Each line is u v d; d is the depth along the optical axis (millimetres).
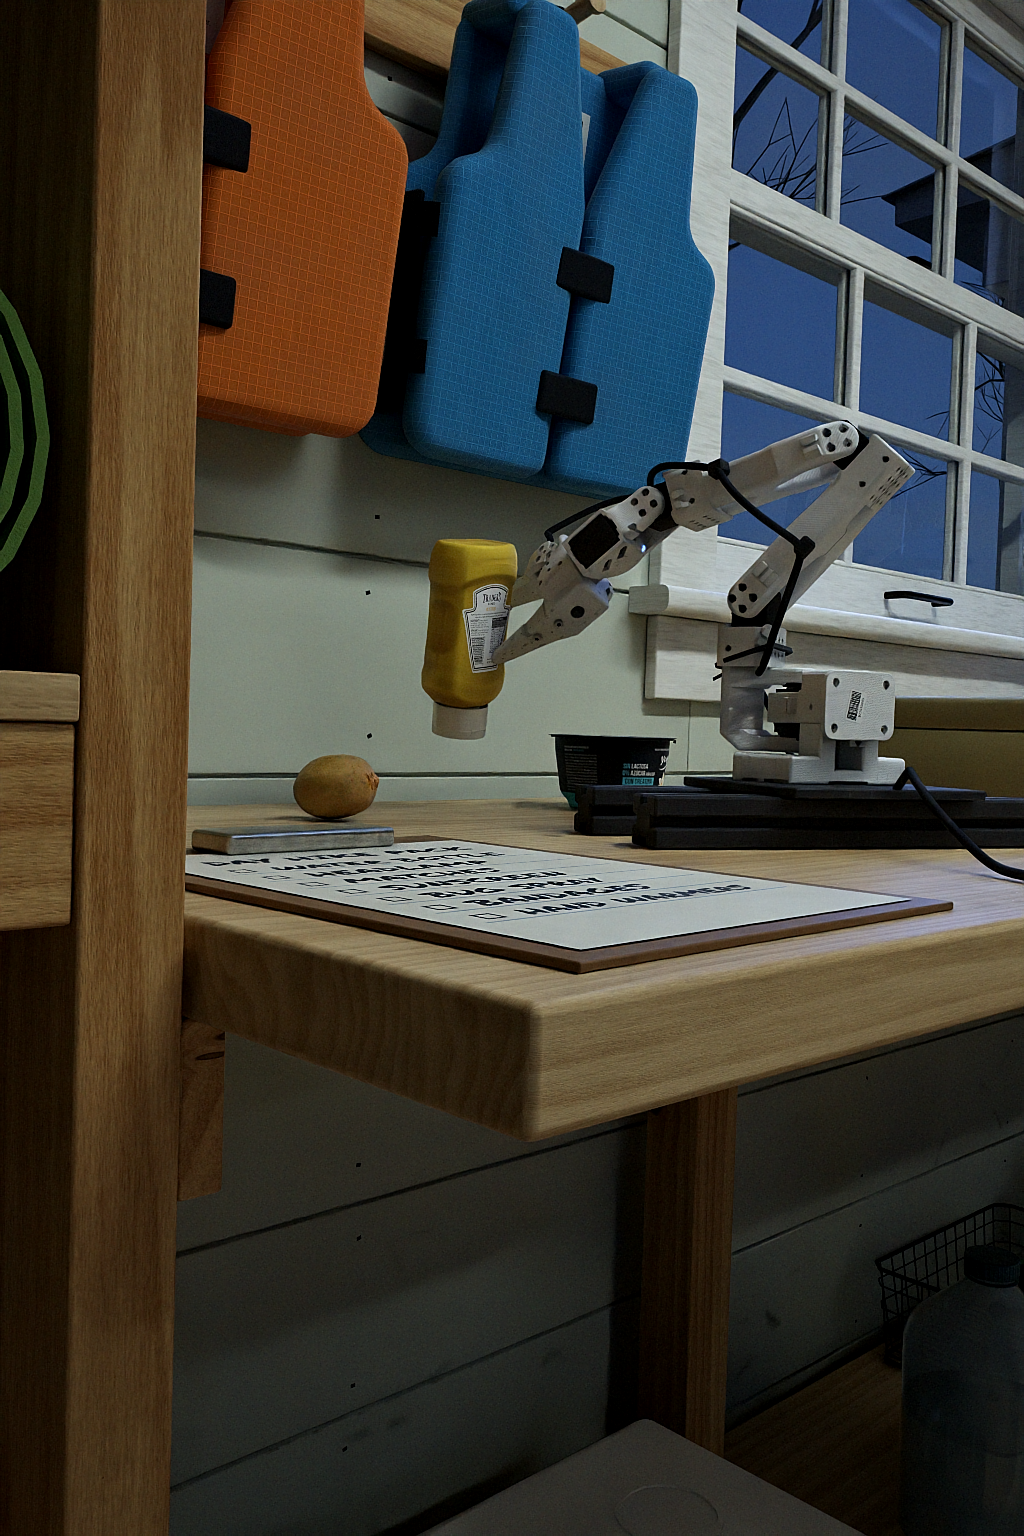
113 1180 421
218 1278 1029
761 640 858
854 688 808
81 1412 418
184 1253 1011
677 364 1185
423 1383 1187
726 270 1376
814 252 1609
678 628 1353
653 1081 356
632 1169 1369
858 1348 1696
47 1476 425
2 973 451
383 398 1030
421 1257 1173
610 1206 1347
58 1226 419
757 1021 387
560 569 925
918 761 1149
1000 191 1989
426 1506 1191
